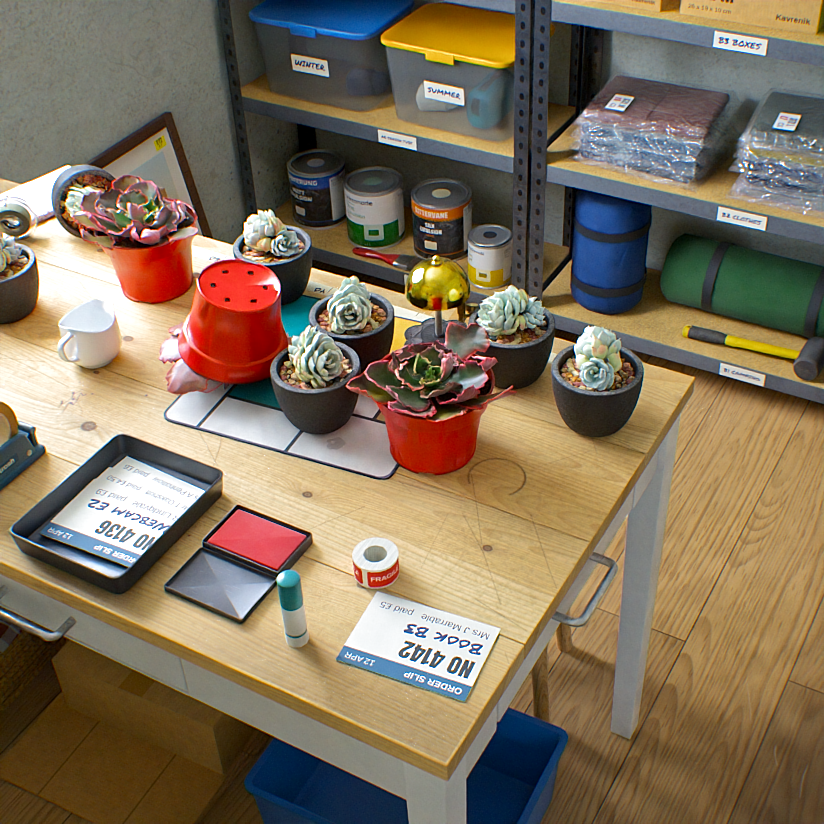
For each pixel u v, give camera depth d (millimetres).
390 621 1357
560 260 3085
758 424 2751
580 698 2190
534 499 1501
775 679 2206
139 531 1472
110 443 1565
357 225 3129
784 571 2406
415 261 3080
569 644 2262
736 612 2330
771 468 2637
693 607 2344
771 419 2763
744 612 2330
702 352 2766
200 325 1620
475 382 1493
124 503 1511
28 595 1515
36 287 1830
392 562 1386
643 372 1550
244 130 3068
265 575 1412
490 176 3158
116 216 1836
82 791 2058
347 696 1282
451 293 1664
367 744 1265
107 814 2022
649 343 2815
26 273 1794
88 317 1763
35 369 1748
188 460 1533
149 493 1526
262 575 1414
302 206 3216
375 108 2928
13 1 2387
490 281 2983
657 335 2823
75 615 1481
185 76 2895
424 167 3249
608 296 2839
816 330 2713
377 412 1639
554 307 2926
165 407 1669
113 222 1834
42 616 1529
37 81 2499
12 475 1558
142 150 2808
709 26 2323
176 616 1377
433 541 1452
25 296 1811
